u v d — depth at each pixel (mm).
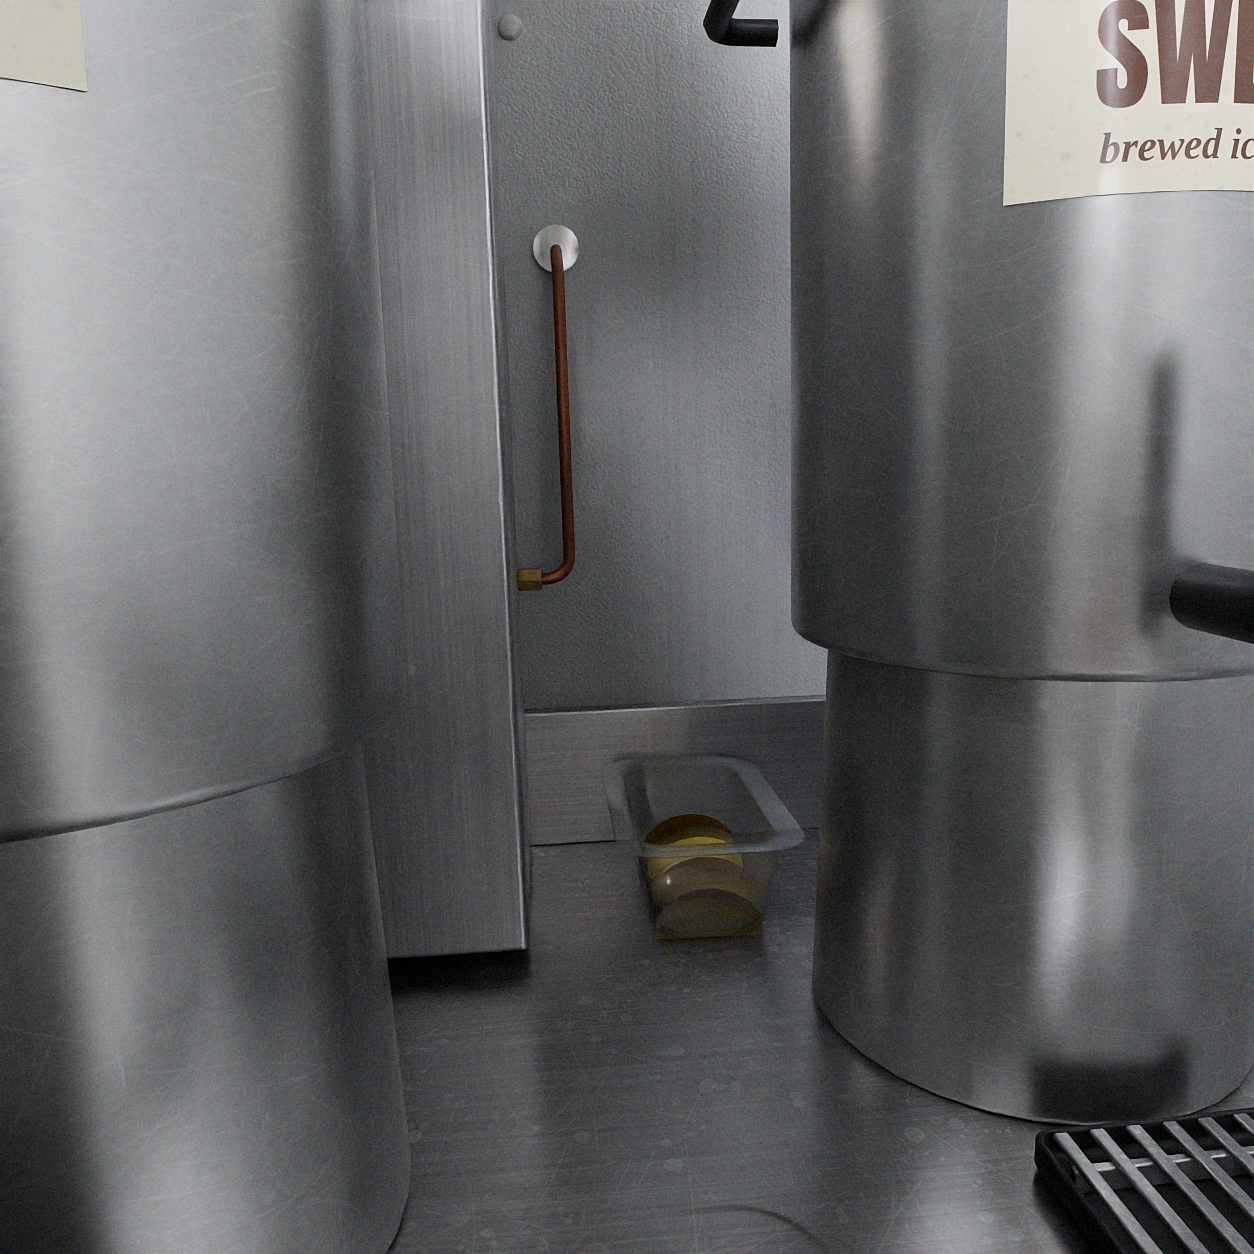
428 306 474
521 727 585
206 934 271
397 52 454
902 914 422
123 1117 260
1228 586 319
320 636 277
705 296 679
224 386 244
